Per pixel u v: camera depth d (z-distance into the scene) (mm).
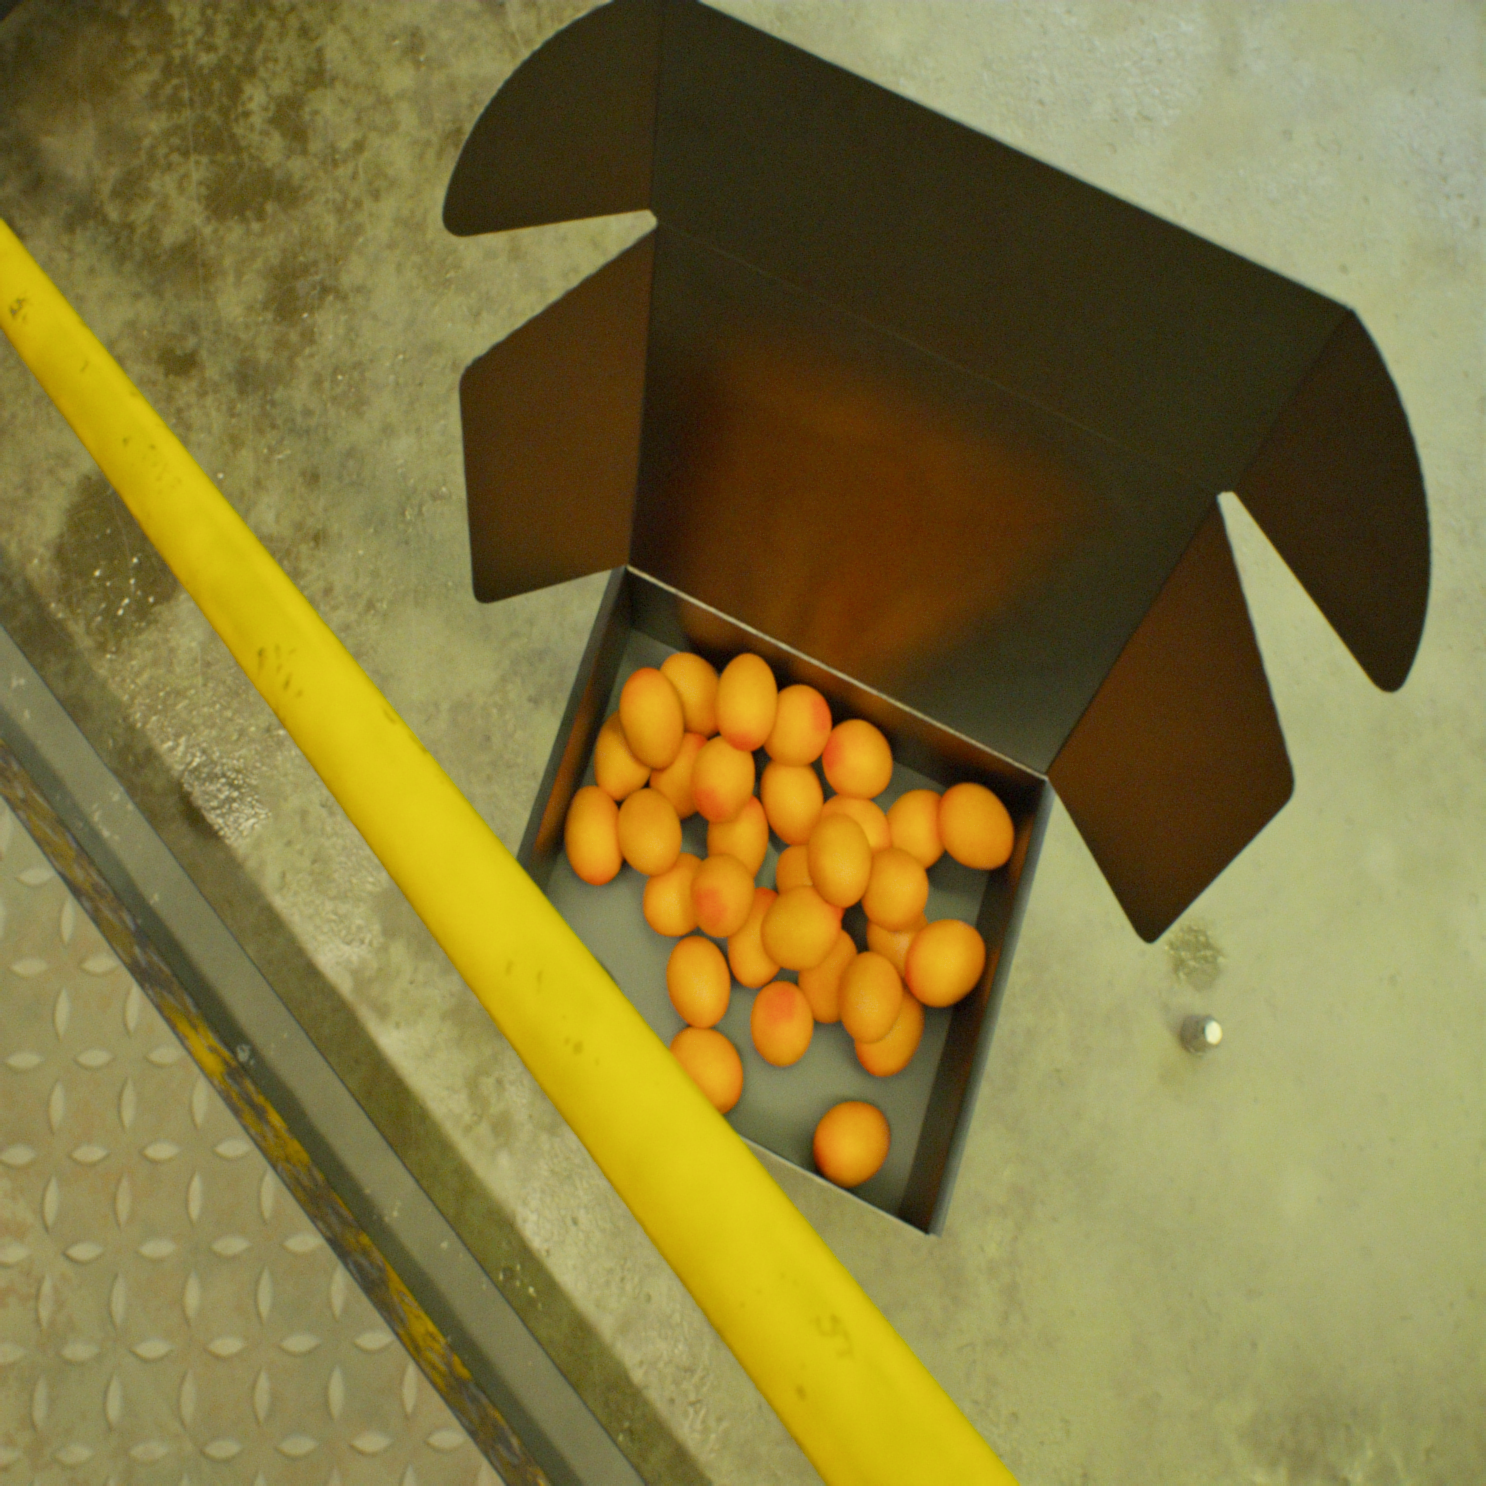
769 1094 900
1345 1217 891
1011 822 902
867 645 805
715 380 695
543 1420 774
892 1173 892
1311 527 571
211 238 1016
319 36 1050
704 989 865
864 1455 222
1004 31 1059
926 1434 221
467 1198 887
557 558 796
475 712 949
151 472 412
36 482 977
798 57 534
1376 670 564
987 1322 876
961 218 559
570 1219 885
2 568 964
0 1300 706
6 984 737
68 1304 706
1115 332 569
